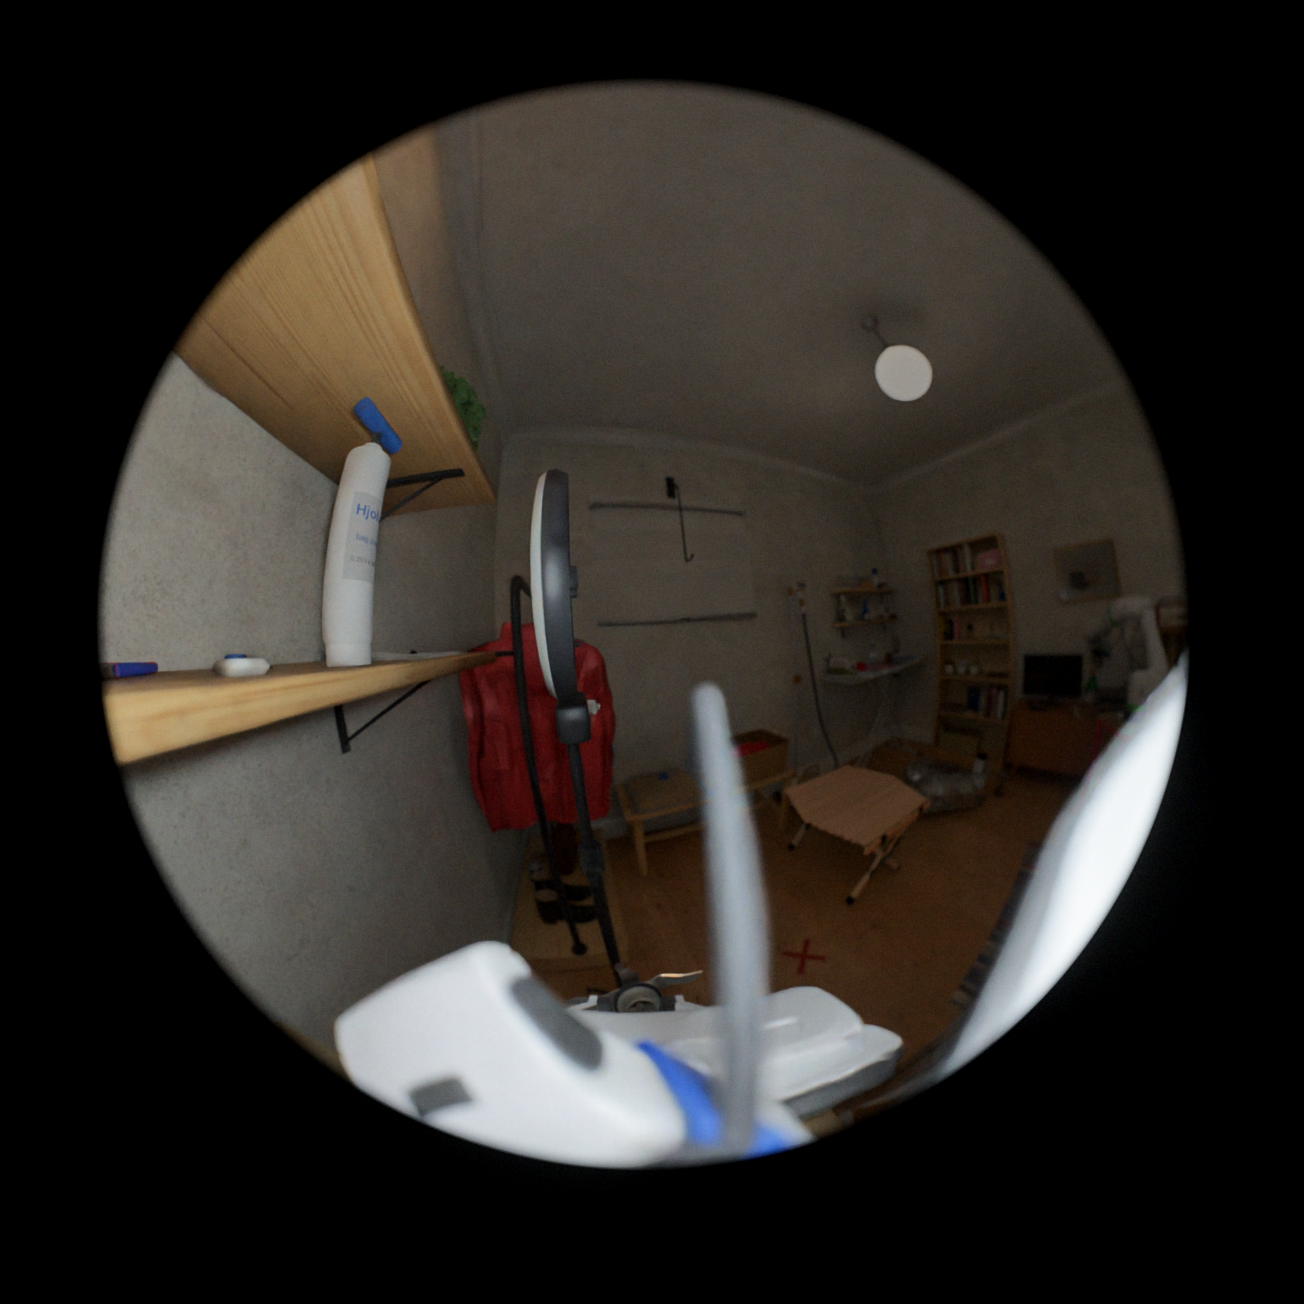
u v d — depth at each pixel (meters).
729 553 1.868
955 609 1.671
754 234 0.406
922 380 0.574
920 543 1.976
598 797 0.840
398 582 0.576
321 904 0.138
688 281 0.656
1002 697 1.107
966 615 1.566
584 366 1.113
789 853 1.211
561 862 1.085
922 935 0.402
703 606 1.794
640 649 1.713
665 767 1.705
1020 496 0.933
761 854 1.260
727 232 0.417
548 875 0.954
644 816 1.218
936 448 1.437
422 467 0.366
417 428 0.278
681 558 1.783
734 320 0.841
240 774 0.108
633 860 1.348
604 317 0.830
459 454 0.364
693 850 1.398
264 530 0.177
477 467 0.413
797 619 2.008
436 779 0.645
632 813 1.244
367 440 0.257
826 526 2.165
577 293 0.689
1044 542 0.815
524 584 0.794
